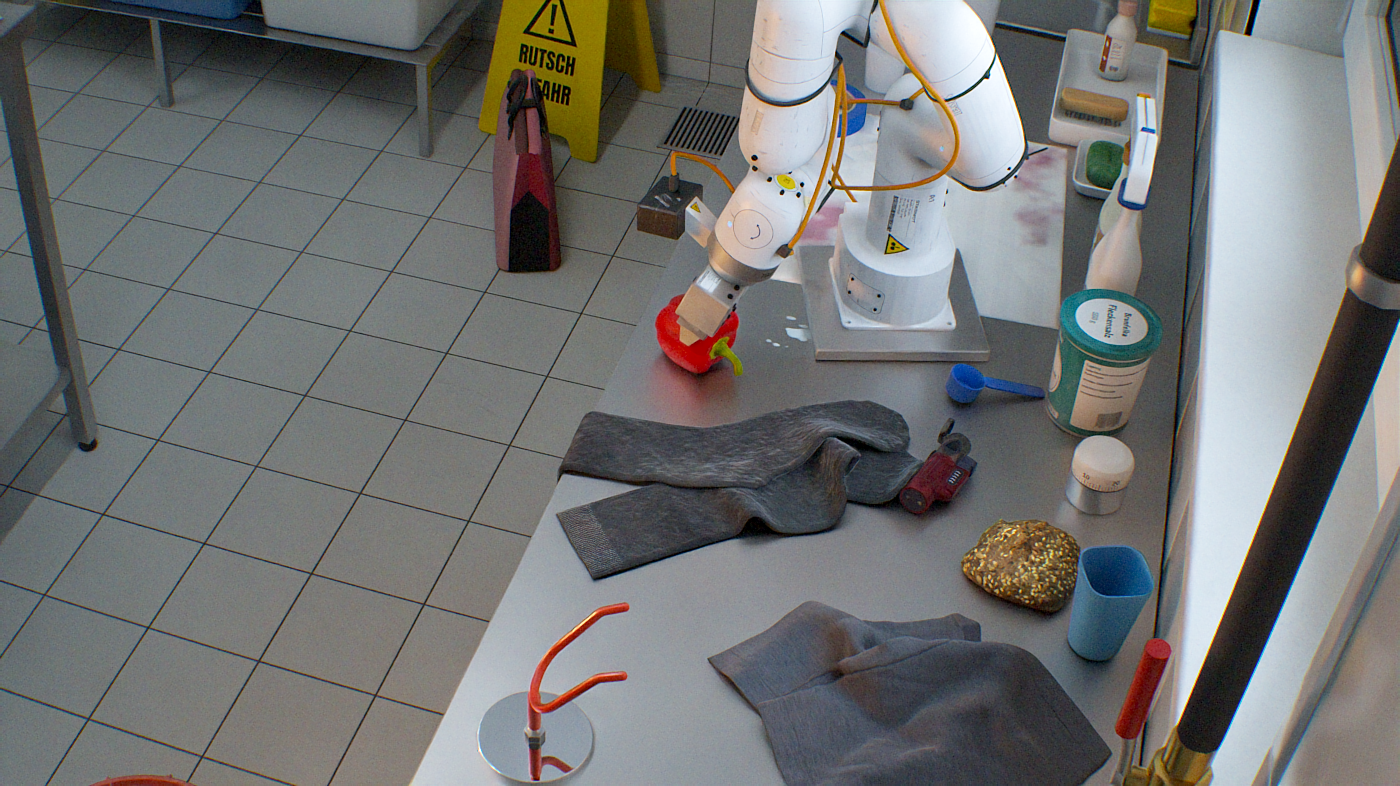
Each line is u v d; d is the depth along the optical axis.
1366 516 1.308
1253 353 1.459
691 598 1.576
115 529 2.812
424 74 3.586
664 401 1.784
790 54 1.540
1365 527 1.298
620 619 1.551
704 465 1.700
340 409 3.082
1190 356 1.818
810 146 1.612
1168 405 1.833
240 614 2.692
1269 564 0.807
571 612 1.553
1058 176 2.167
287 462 2.967
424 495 2.929
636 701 1.479
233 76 3.954
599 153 3.780
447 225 3.537
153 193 3.569
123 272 3.353
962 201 2.107
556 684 1.488
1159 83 2.368
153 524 2.828
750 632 1.549
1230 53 1.886
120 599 2.694
